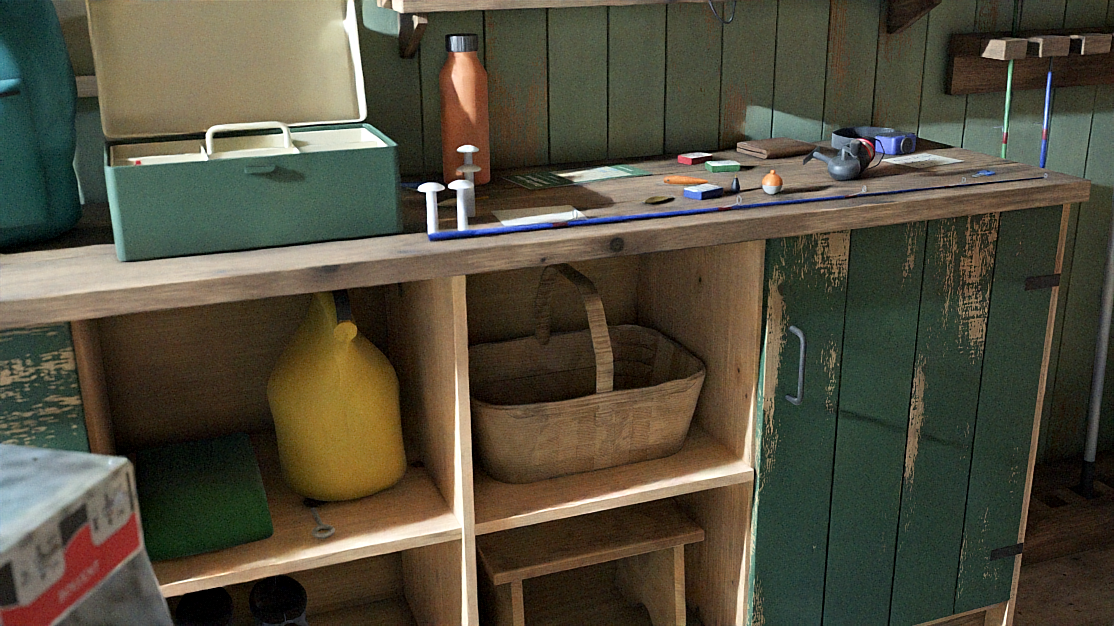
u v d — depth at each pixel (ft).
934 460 6.121
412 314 5.622
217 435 6.124
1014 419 6.247
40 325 4.253
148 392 5.919
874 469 5.984
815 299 5.513
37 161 4.659
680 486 5.578
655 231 4.989
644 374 6.402
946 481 6.201
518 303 6.537
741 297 5.613
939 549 6.340
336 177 4.736
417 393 5.747
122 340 5.791
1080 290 8.170
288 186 4.676
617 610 6.666
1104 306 7.713
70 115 4.839
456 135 5.737
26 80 4.589
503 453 5.473
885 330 5.728
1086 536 7.952
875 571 6.212
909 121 7.191
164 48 5.222
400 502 5.429
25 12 4.613
